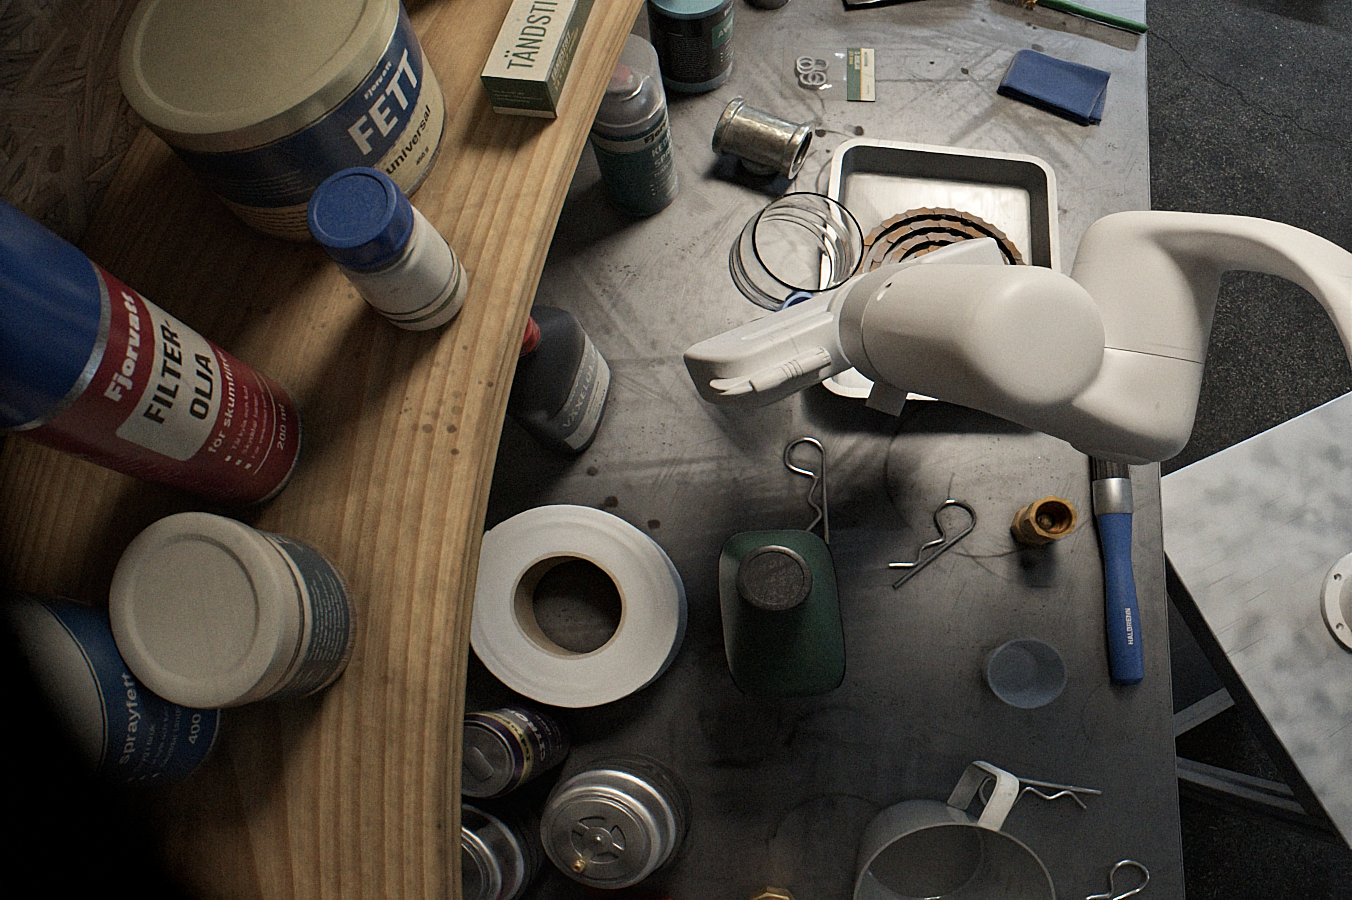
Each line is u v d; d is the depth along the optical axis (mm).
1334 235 2164
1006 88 900
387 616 187
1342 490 887
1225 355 1867
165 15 167
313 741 154
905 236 772
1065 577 677
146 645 116
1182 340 428
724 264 694
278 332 209
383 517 201
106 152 189
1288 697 745
